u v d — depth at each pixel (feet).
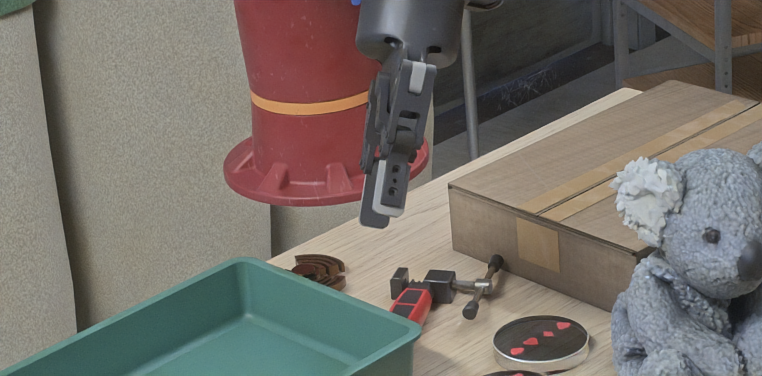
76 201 9.415
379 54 4.182
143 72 9.180
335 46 5.438
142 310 4.612
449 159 12.868
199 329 4.760
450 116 13.664
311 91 5.487
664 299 4.221
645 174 4.066
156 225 9.506
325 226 10.510
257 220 10.046
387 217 4.168
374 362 4.245
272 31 5.395
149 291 9.651
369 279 5.033
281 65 5.461
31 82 8.748
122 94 9.151
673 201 4.055
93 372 4.533
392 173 3.979
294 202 5.527
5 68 8.578
